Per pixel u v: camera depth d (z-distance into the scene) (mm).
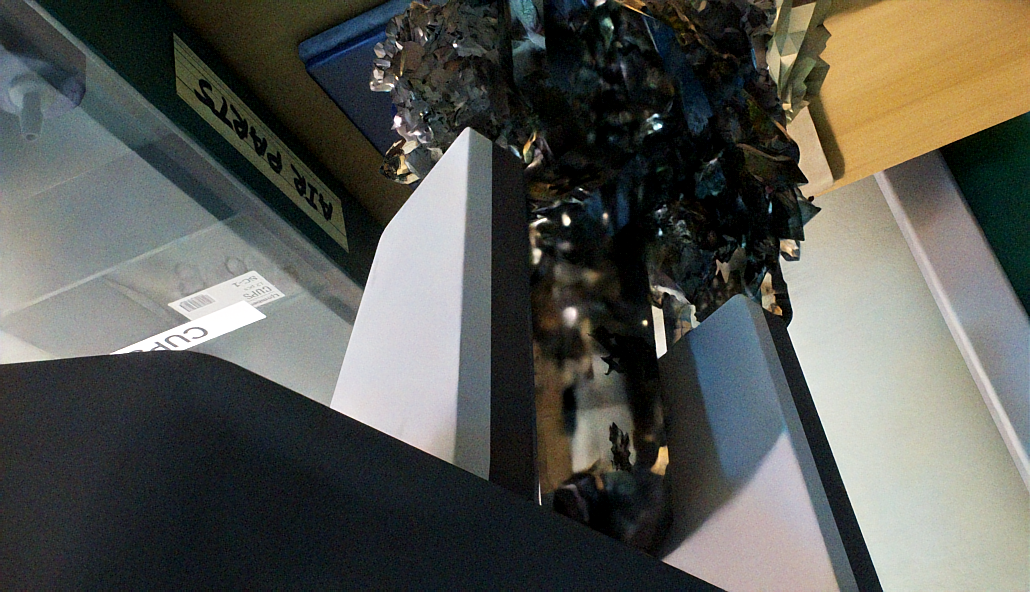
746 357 120
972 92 395
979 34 364
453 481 54
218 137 266
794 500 102
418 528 51
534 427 82
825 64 295
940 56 371
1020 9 357
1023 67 388
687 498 117
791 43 281
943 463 424
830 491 104
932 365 441
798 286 480
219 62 288
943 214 441
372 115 315
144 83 238
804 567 96
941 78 383
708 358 127
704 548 110
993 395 404
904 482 427
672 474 122
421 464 54
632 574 58
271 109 320
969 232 433
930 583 408
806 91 303
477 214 98
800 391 117
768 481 106
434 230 104
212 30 287
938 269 432
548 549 55
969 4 349
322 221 317
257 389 50
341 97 305
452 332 84
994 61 381
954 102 398
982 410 426
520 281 95
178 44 266
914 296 456
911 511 421
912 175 454
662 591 59
